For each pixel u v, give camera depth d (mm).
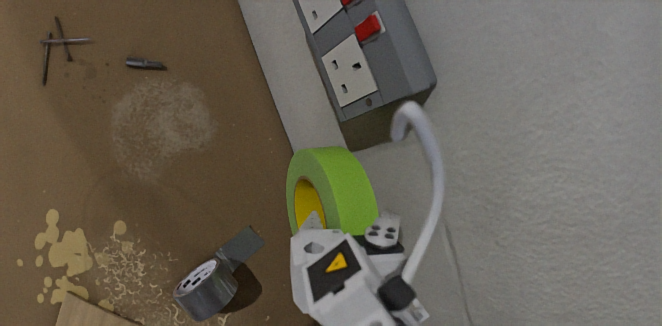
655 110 102
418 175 266
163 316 272
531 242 196
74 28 243
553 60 146
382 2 184
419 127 77
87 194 244
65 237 219
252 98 393
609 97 125
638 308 127
